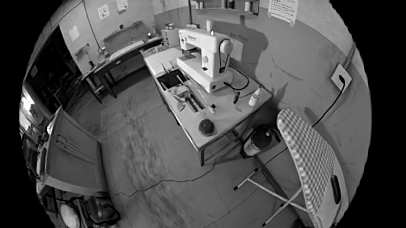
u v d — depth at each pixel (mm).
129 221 638
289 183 590
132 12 1102
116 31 1146
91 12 520
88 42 944
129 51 1285
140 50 1398
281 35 284
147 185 911
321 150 194
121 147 1162
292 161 531
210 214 731
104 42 1209
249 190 822
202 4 494
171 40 1004
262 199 738
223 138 1171
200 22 692
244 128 861
